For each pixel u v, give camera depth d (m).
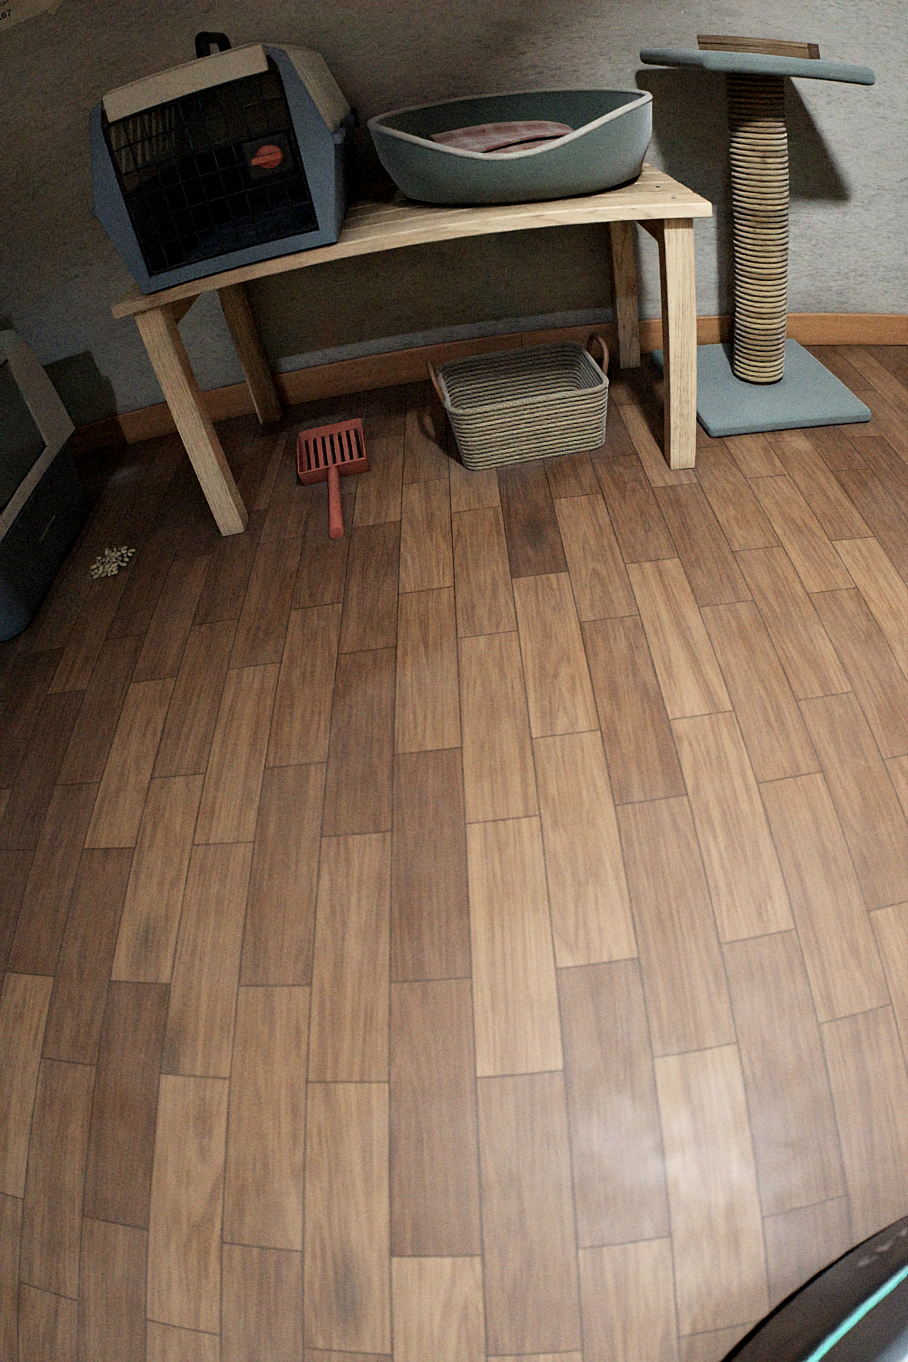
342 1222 0.461
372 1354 0.376
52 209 1.037
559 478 1.061
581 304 1.247
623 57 0.899
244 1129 0.524
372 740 0.792
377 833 0.713
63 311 1.191
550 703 0.787
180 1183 0.491
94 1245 0.446
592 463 1.075
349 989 0.607
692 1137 0.470
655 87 0.936
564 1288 0.402
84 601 1.060
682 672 0.785
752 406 1.089
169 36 0.835
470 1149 0.495
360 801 0.742
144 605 1.023
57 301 1.173
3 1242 0.439
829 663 0.756
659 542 0.933
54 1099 0.548
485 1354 0.369
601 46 0.887
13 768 0.848
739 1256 0.391
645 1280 0.394
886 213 1.055
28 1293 0.403
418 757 0.768
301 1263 0.437
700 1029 0.531
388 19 0.854
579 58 0.906
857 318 1.216
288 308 1.238
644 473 1.040
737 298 1.049
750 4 0.795
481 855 0.680
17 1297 0.398
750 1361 0.284
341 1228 0.458
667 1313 0.371
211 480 1.028
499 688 0.813
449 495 1.073
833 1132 0.442
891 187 1.014
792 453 1.028
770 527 0.921
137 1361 0.365
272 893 0.683
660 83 0.930
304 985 0.614
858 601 0.809
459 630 0.882
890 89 0.866
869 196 1.036
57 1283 0.415
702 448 1.065
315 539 1.054
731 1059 0.507
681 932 0.593
